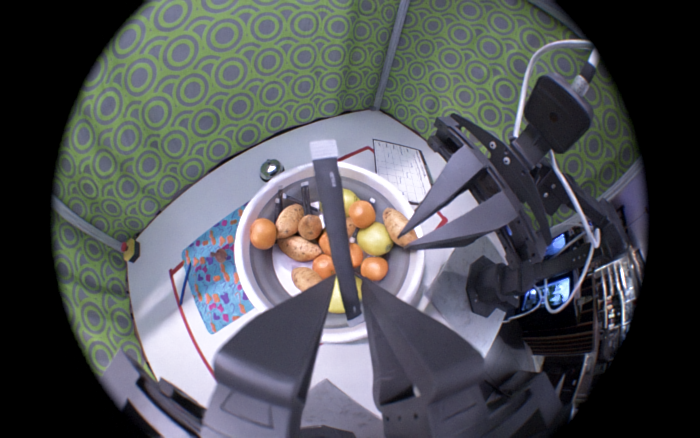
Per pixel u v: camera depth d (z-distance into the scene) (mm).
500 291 279
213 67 189
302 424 140
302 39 278
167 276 245
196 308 240
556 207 89
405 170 547
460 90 401
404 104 663
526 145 64
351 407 186
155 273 231
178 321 200
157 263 248
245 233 256
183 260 284
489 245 443
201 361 170
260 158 494
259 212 301
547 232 56
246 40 184
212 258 313
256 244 250
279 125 558
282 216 319
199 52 121
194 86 192
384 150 586
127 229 198
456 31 212
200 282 274
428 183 536
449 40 264
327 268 301
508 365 714
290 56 322
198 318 229
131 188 174
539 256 55
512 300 292
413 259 290
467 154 78
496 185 84
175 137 242
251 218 276
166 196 326
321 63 412
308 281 255
